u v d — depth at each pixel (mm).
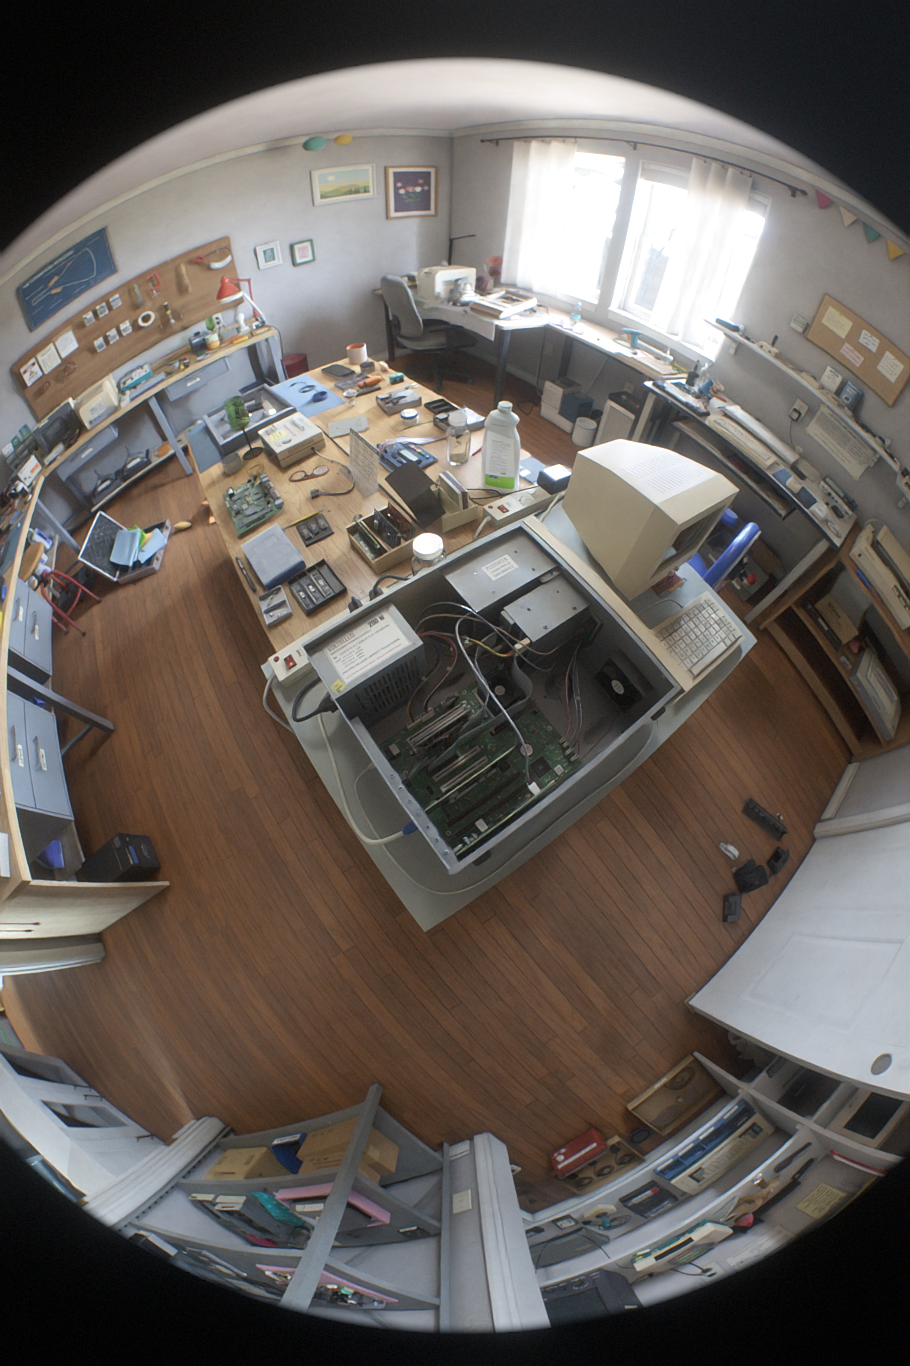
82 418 1170
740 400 1369
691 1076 941
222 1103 835
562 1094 964
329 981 1139
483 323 1604
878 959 502
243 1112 833
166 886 1205
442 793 612
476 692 666
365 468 910
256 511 886
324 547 856
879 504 1014
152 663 1566
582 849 1344
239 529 865
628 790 1423
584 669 713
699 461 1876
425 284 1700
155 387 1368
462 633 717
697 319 1139
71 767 1352
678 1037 1037
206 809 1344
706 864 1312
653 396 1364
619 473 590
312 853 1315
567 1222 391
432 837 485
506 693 638
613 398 1780
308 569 818
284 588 813
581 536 781
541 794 614
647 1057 1012
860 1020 385
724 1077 762
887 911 612
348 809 604
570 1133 872
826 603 1357
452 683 696
